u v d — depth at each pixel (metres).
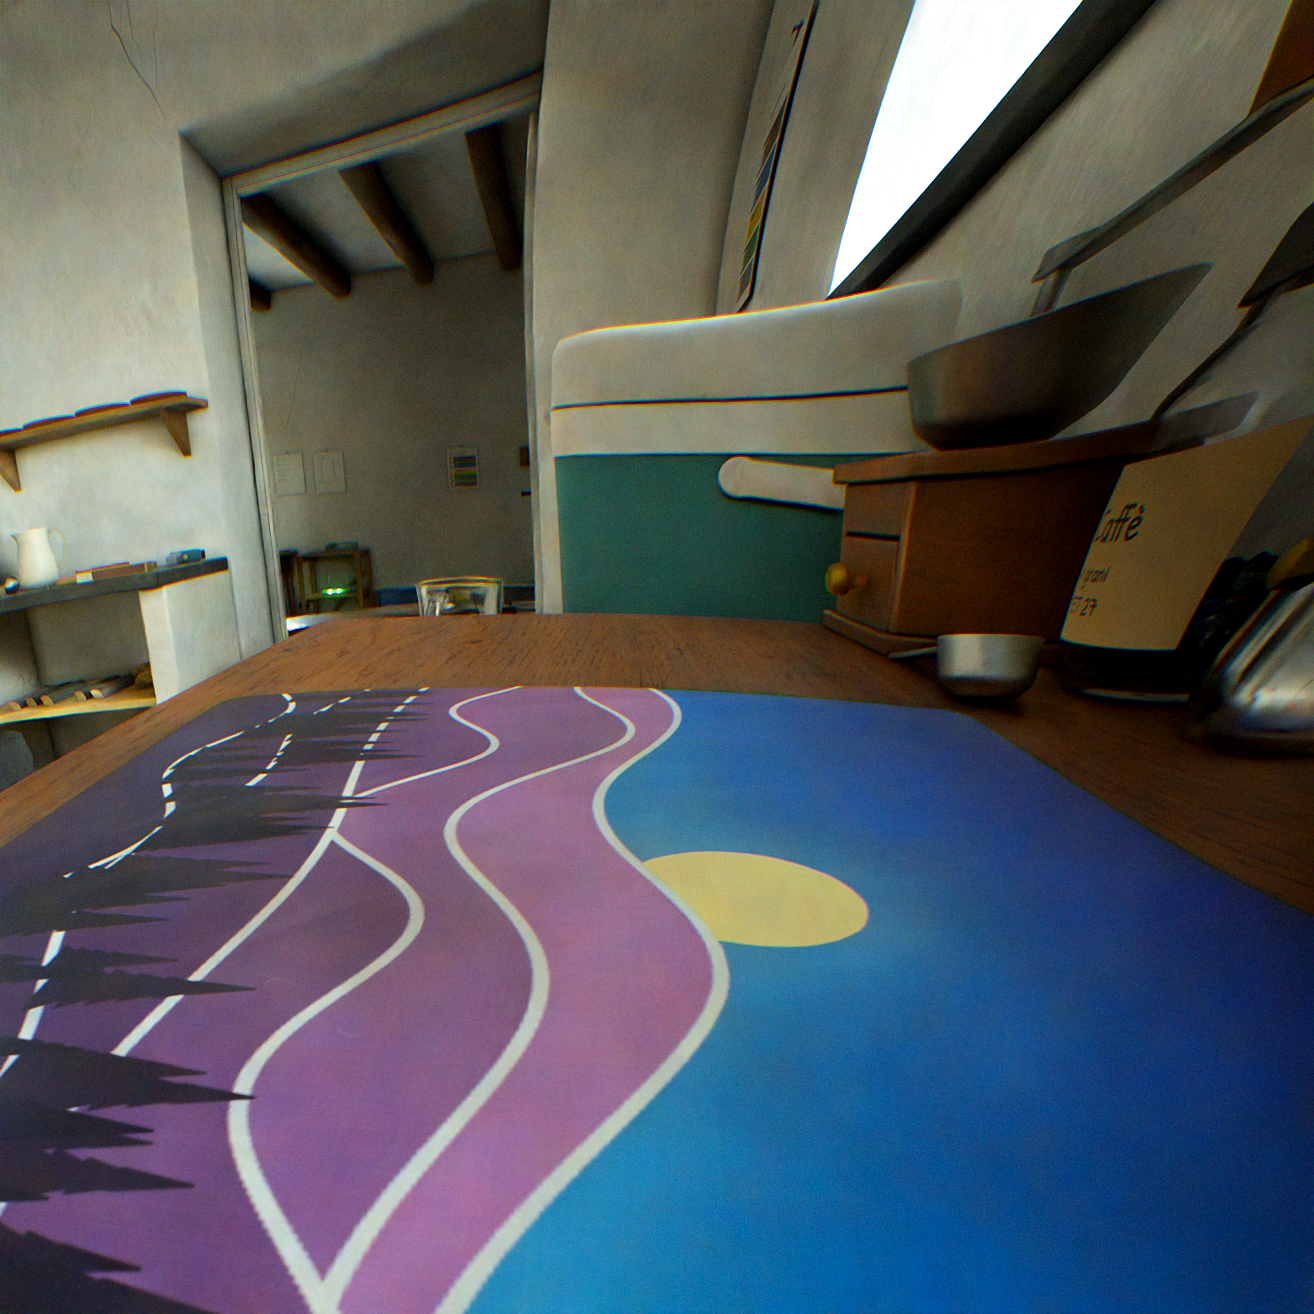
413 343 5.102
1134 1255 0.081
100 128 2.013
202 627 2.570
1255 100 0.263
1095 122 0.523
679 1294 0.087
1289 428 0.244
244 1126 0.116
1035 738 0.255
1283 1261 0.077
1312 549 0.215
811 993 0.129
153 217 2.095
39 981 0.157
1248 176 0.401
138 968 0.157
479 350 5.033
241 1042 0.133
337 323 5.128
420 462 5.595
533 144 2.074
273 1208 0.103
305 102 1.936
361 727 0.287
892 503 0.365
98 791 0.257
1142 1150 0.093
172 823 0.222
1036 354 0.318
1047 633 0.363
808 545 0.542
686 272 1.893
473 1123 0.112
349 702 0.323
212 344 2.323
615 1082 0.116
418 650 0.427
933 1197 0.092
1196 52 0.461
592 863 0.175
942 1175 0.095
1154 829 0.182
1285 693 0.218
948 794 0.203
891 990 0.128
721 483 0.528
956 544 0.352
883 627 0.393
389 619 0.551
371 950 0.152
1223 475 0.253
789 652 0.391
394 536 5.967
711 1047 0.120
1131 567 0.276
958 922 0.144
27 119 2.042
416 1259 0.095
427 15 1.779
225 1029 0.136
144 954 0.161
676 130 1.769
